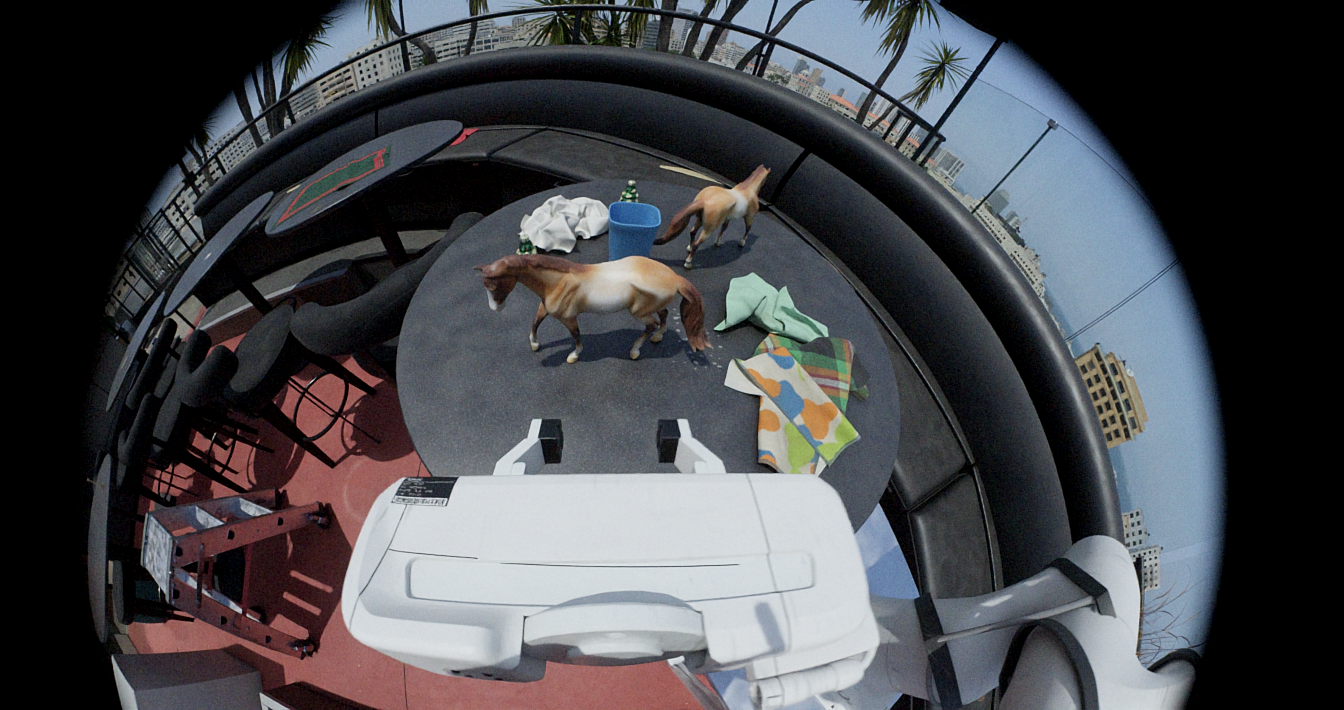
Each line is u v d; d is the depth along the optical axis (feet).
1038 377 1.572
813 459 1.216
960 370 2.318
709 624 0.296
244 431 3.269
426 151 1.571
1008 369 1.880
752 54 2.837
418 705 3.082
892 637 0.844
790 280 1.528
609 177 2.628
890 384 1.460
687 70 1.873
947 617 0.684
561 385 1.130
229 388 1.478
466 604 0.283
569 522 0.358
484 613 0.273
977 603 0.622
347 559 3.365
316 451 3.172
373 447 3.815
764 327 1.317
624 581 0.328
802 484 0.426
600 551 0.339
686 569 0.343
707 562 0.350
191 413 1.466
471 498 0.364
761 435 1.172
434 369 1.066
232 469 2.902
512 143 2.851
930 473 2.238
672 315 1.297
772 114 2.017
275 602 2.856
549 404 1.104
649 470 1.101
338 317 1.216
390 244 2.731
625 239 1.063
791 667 0.310
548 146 2.773
